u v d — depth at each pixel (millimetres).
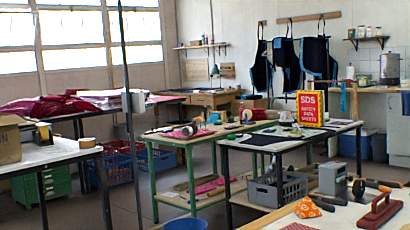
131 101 2559
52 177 4565
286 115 3878
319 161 5564
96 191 4942
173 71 8376
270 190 3264
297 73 6513
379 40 5446
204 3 7723
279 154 3106
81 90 5720
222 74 7601
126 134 7349
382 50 5551
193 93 7165
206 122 4166
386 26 5475
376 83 5531
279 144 3214
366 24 5657
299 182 3411
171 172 5519
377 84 5621
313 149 6216
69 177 4696
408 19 5271
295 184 3384
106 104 4976
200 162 5918
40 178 3323
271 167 4608
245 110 3916
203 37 7695
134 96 2528
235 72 7447
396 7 5351
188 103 7303
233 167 5556
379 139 5270
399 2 5316
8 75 6287
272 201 3267
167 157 5654
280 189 3144
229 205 3572
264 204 3328
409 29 5281
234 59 7417
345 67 5965
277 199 3179
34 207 4539
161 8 8057
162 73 8199
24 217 4265
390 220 1394
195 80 8190
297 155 5940
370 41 5654
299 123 3924
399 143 5015
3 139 2285
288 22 6495
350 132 5580
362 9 5664
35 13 6210
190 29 8092
